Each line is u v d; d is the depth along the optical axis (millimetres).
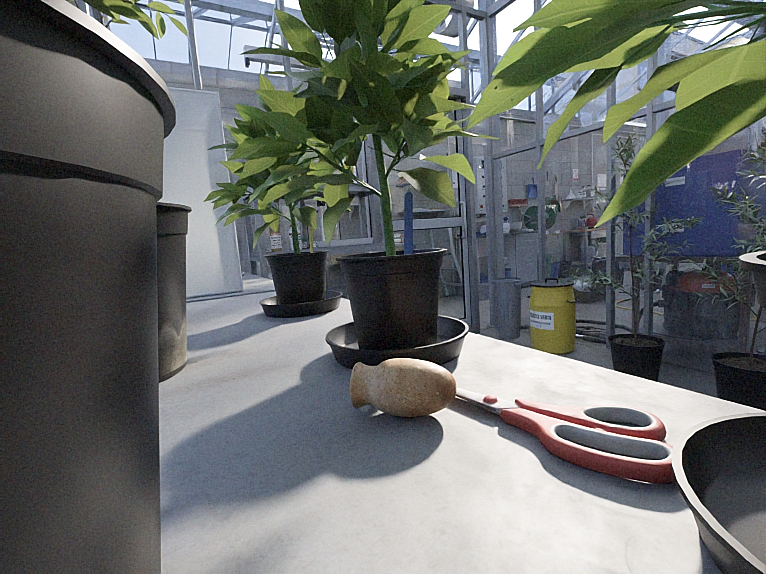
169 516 200
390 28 417
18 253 76
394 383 273
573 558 157
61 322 86
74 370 89
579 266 6566
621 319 3547
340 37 362
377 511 192
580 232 6469
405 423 280
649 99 201
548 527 174
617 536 166
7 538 78
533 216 6053
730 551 127
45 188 80
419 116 361
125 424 109
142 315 118
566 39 179
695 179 2191
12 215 74
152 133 117
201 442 275
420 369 277
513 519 180
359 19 347
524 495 196
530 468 217
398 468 226
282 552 171
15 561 80
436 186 366
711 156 2113
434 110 340
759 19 154
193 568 166
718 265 1927
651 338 2240
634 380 324
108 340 100
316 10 351
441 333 499
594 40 156
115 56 92
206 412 325
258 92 427
